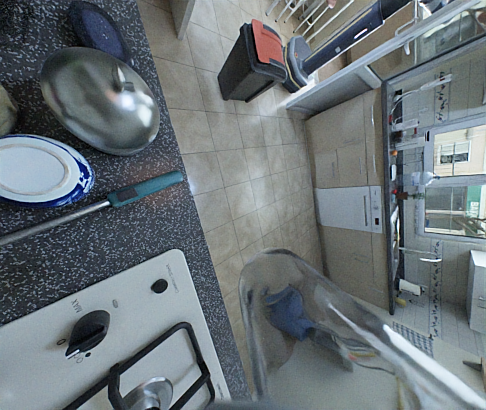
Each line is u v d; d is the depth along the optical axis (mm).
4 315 162
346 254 2189
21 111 167
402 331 1682
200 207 1231
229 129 1394
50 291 181
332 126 1864
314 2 1863
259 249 1663
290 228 2021
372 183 1725
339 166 1931
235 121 1434
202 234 300
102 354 206
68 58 125
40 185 147
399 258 2170
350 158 1817
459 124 1515
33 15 170
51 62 125
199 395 295
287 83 1767
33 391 170
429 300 2008
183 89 1134
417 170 1799
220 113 1332
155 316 245
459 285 1817
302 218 2204
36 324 171
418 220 1945
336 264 2354
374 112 1547
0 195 134
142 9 968
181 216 275
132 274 225
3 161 134
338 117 1791
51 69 124
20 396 165
